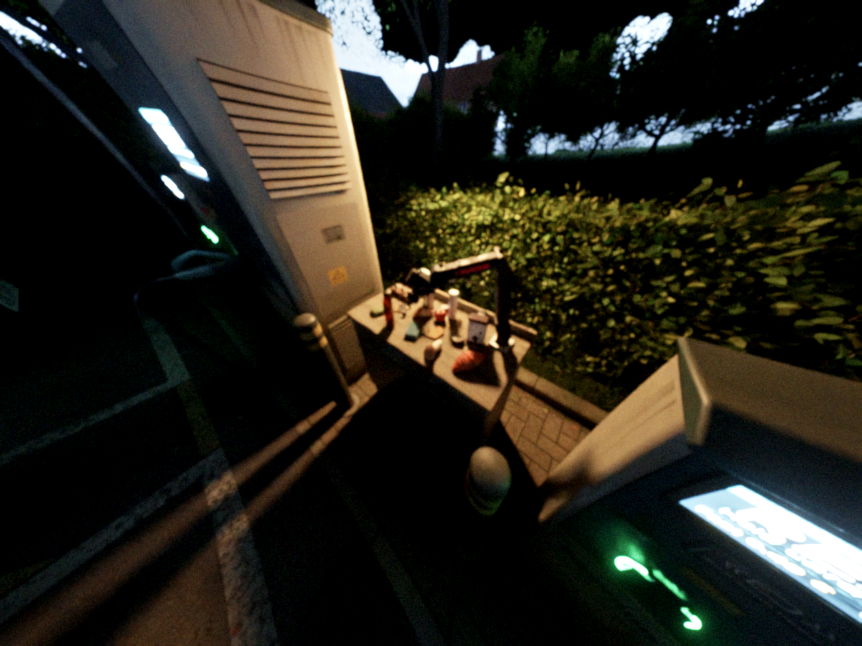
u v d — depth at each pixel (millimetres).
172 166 1744
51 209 5589
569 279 1597
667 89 7314
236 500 1303
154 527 1271
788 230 1075
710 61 6331
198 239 4583
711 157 7062
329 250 1219
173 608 1088
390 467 1372
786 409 302
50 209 5583
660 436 349
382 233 2719
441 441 1307
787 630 379
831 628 340
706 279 1200
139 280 3266
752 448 274
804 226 1081
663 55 7097
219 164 835
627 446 412
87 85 6510
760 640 416
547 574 869
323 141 1014
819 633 352
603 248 1389
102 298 2920
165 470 1449
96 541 1270
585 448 598
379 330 1120
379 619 1005
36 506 1411
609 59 7513
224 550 1175
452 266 786
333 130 1031
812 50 6065
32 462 1574
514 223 1635
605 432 523
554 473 782
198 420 1662
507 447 1447
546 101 8088
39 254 3821
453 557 1104
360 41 35898
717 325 1253
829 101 6372
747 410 292
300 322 1109
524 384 1735
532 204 1781
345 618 1012
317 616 1020
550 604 1002
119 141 6668
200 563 1159
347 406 1624
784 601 355
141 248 4143
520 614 1009
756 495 303
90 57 1020
